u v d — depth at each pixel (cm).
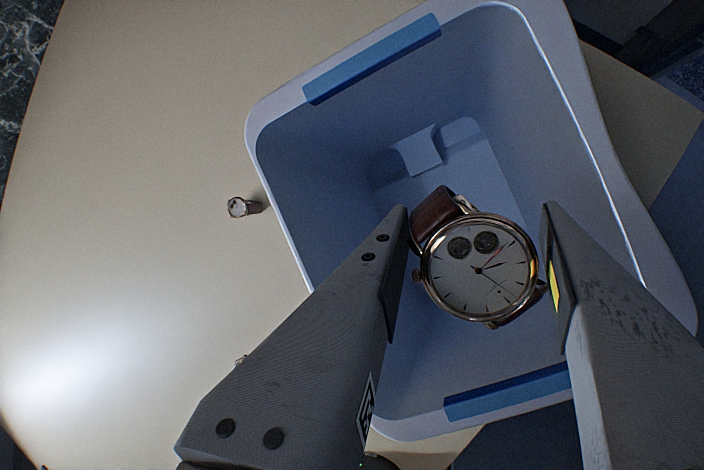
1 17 70.8
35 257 93.4
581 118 25.3
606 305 8.7
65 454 100.1
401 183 61.2
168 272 79.5
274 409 8.1
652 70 110.0
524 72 30.8
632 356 7.4
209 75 71.9
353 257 12.5
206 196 74.7
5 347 103.4
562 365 28.0
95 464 95.8
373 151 57.6
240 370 9.2
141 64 76.6
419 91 39.9
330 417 7.8
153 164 77.9
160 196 78.2
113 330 86.6
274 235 71.1
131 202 80.8
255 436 7.6
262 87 68.8
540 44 25.6
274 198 32.9
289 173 37.7
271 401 8.3
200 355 79.3
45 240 91.3
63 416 97.6
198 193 75.2
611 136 53.2
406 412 32.2
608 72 52.3
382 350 11.1
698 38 68.8
